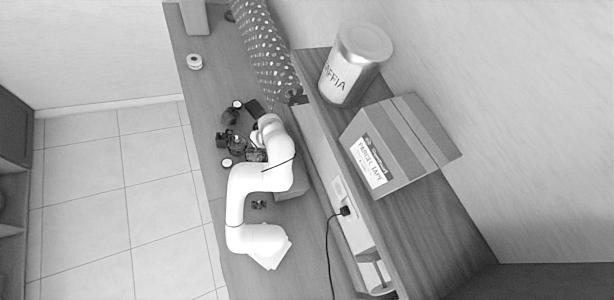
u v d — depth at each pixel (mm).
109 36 1428
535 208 342
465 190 431
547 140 312
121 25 1398
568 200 308
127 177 1718
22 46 1314
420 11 430
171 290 1495
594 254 298
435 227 403
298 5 851
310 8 779
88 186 1634
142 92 1876
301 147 1110
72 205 1565
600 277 249
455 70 397
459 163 429
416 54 457
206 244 1653
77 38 1376
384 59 371
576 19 266
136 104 1945
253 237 656
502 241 394
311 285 895
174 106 2058
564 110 291
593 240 296
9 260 1297
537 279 294
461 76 390
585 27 261
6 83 1454
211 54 1272
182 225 1667
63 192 1585
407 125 355
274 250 684
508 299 280
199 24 1258
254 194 993
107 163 1727
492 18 335
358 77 395
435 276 365
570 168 299
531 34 302
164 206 1693
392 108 363
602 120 266
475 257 397
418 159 330
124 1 1299
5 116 1421
